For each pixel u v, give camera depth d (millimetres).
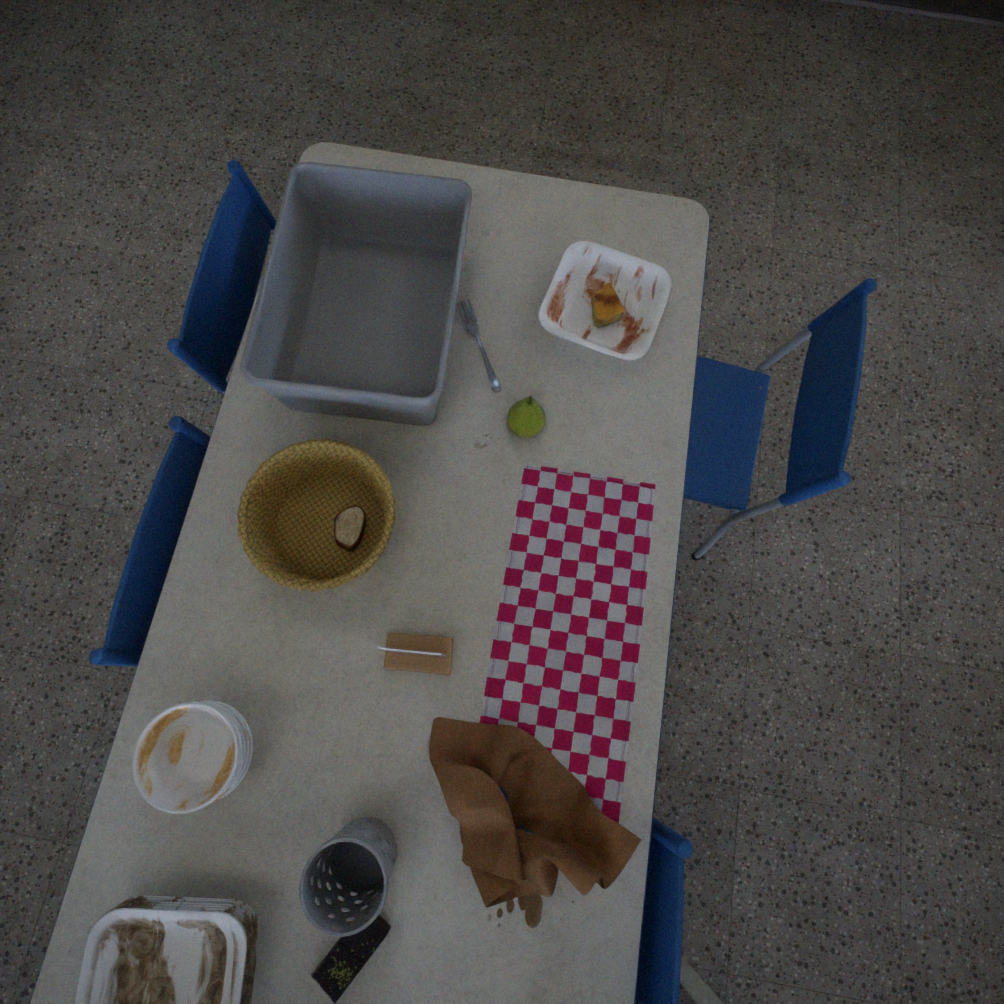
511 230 1082
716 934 1359
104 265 1788
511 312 1038
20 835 1391
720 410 1285
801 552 1591
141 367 1703
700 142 1938
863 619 1548
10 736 1446
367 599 907
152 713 861
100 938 722
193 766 789
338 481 949
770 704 1490
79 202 1844
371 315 1030
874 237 1853
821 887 1387
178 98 1954
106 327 1734
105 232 1818
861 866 1399
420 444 973
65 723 1455
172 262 1794
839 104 1986
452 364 1011
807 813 1427
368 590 911
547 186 1108
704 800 1431
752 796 1435
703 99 1984
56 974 777
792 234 1851
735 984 1335
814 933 1363
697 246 1079
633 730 864
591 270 1048
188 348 989
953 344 1760
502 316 1036
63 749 1440
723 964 1344
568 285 1033
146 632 927
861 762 1458
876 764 1458
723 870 1393
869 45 2055
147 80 1971
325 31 2037
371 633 894
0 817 1400
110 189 1858
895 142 1949
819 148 1938
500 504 949
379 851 707
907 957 1353
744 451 1258
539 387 1002
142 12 2047
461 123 1944
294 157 1900
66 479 1615
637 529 941
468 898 806
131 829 822
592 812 804
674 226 1089
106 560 1560
